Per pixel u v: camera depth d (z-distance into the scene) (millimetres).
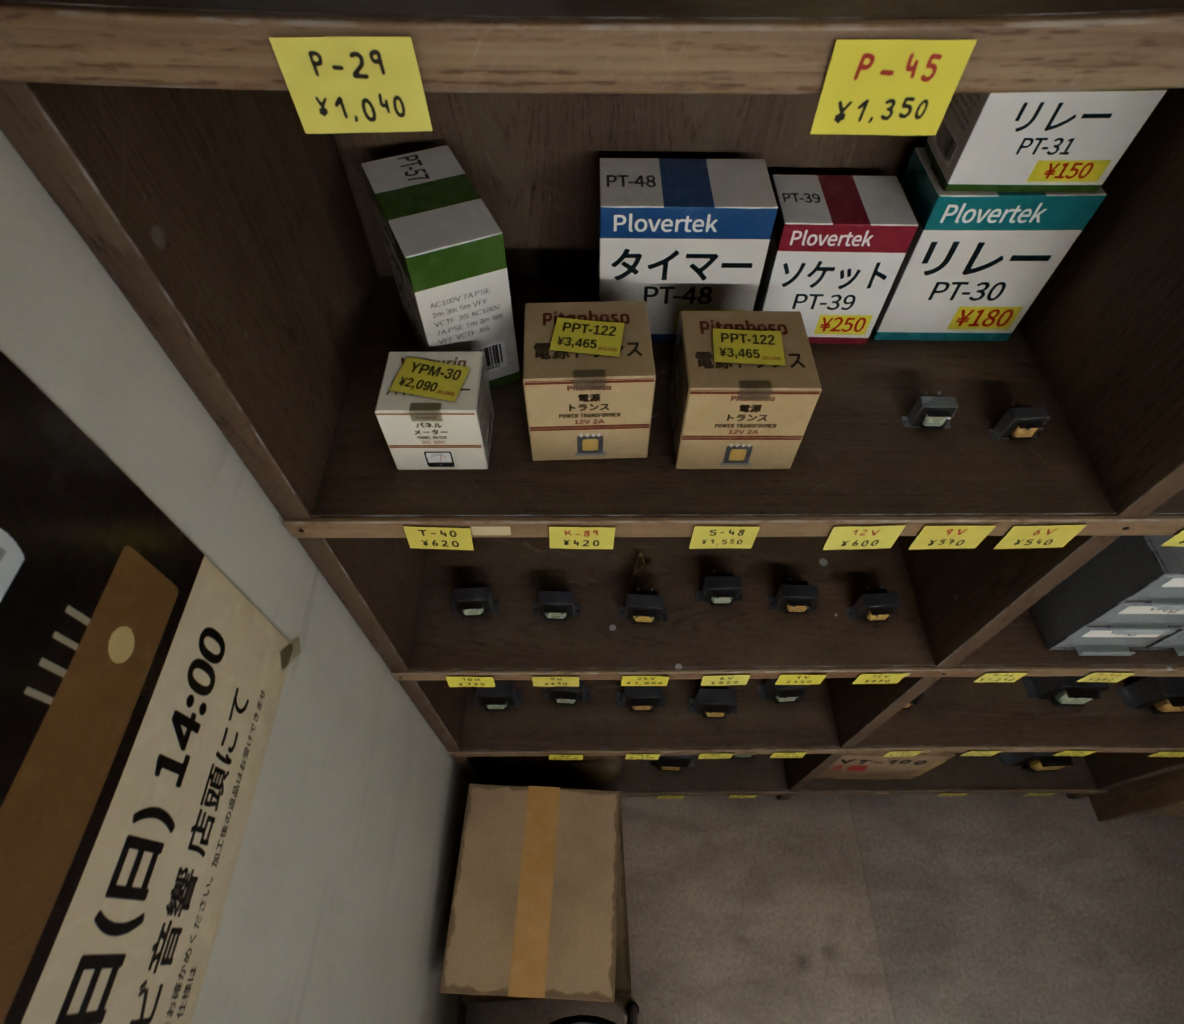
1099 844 1393
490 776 1364
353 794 656
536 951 921
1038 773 1374
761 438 494
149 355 355
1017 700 1114
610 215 503
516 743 1070
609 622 799
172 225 335
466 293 487
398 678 773
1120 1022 1232
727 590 790
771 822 1410
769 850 1380
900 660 774
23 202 280
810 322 587
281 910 505
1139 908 1331
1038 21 234
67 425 299
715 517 501
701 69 243
